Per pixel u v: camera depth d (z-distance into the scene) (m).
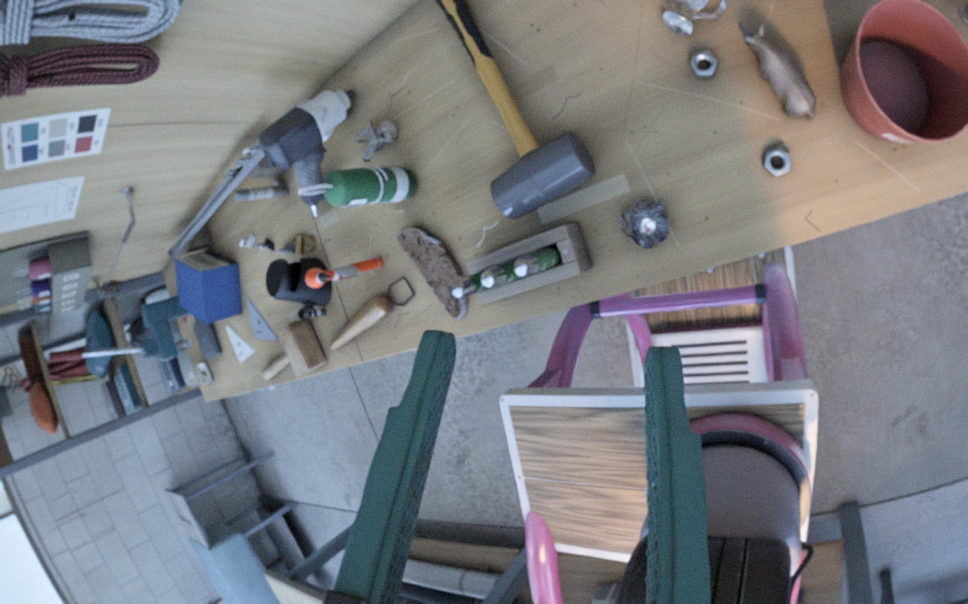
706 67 0.461
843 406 1.123
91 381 2.649
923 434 0.965
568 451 0.533
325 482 2.860
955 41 0.212
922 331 0.935
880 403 1.049
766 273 0.643
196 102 0.657
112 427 1.299
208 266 1.085
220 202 0.973
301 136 0.690
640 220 0.550
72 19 0.279
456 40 0.630
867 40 0.331
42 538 1.960
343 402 2.473
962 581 0.844
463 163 0.680
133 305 1.906
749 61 0.431
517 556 1.711
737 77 0.444
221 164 0.941
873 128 0.336
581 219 0.602
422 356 0.158
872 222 0.974
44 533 1.988
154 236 1.160
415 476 0.131
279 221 0.982
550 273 0.593
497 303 0.710
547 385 0.621
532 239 0.595
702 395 0.429
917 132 0.329
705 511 0.110
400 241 0.767
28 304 0.952
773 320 0.535
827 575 1.036
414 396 0.146
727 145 0.474
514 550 1.754
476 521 2.128
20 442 2.048
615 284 0.598
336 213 0.865
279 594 1.979
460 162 0.683
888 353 1.013
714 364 1.088
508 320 0.707
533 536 0.583
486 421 1.921
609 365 1.549
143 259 1.300
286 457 3.098
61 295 0.946
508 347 1.764
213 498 3.216
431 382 0.150
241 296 1.169
